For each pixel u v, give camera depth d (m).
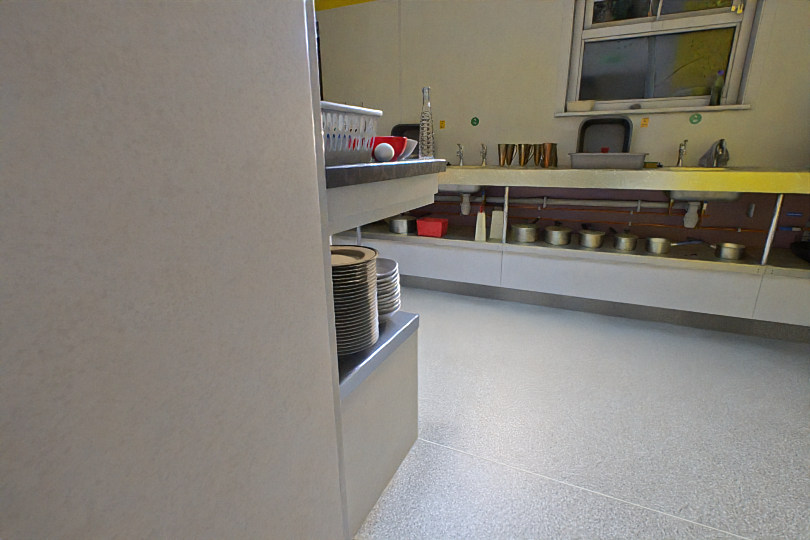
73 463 0.324
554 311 2.670
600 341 2.247
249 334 0.509
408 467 1.365
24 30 0.271
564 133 2.899
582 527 1.143
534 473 1.334
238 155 0.465
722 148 2.447
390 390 1.233
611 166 2.344
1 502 0.281
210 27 0.413
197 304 0.428
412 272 3.123
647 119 2.671
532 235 2.765
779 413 1.624
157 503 0.402
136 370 0.368
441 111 3.227
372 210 0.927
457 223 3.423
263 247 0.521
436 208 3.467
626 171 2.251
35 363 0.293
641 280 2.462
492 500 1.233
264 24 0.488
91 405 0.333
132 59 0.341
